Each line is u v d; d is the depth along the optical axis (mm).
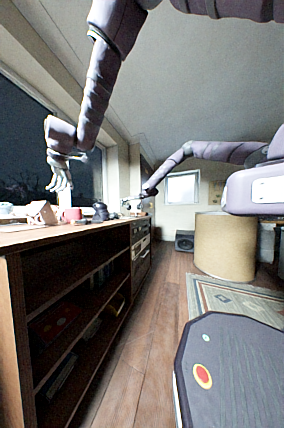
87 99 270
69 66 769
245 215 131
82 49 711
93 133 339
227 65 798
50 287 309
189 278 1072
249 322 472
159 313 716
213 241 1084
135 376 445
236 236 982
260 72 841
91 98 267
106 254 539
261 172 117
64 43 681
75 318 392
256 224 993
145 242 1002
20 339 212
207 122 1317
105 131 1159
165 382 429
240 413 262
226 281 1027
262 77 873
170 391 407
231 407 269
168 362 485
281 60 774
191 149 555
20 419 223
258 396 285
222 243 1033
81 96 879
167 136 1558
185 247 1755
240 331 438
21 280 213
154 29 636
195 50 721
